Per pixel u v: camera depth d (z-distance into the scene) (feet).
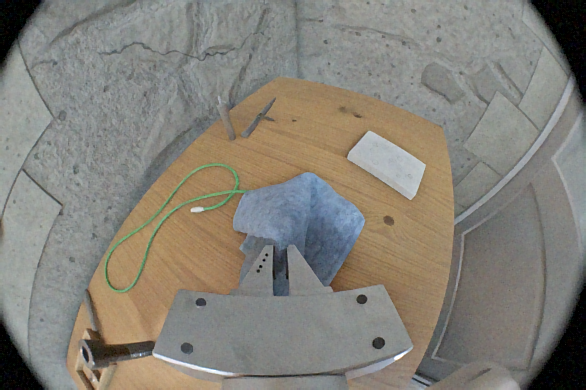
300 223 0.580
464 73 1.094
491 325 0.752
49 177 0.382
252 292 0.344
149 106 0.912
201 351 0.170
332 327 0.219
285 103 1.533
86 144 0.589
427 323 0.546
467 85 1.173
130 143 0.898
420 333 0.526
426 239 0.789
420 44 1.219
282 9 1.399
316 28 1.737
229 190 0.996
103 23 0.281
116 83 0.609
